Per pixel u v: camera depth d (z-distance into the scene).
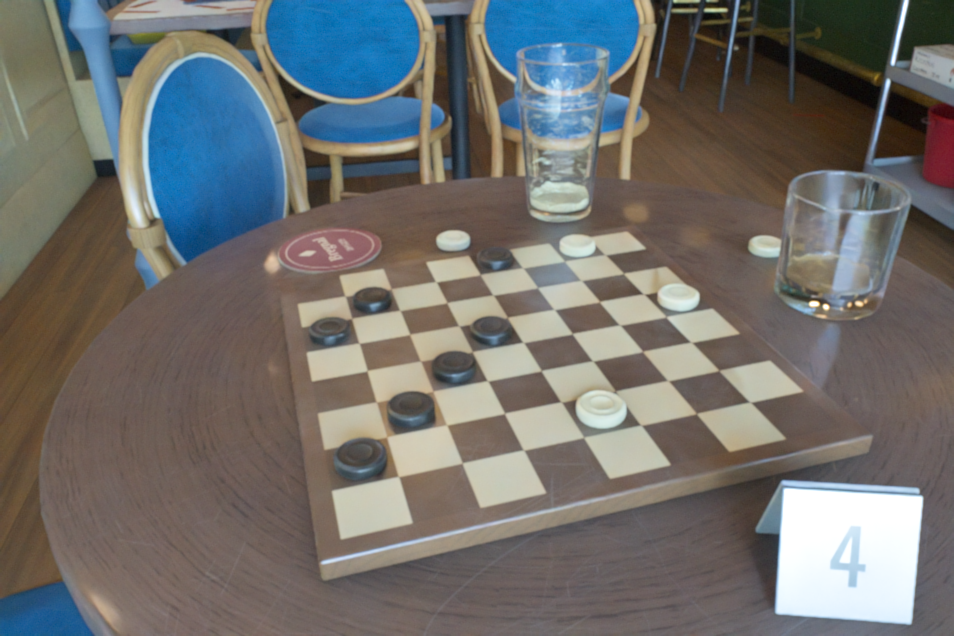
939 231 2.446
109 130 1.142
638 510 0.435
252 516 0.441
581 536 0.420
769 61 4.386
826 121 3.428
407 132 1.930
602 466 0.446
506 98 3.911
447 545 0.410
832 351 0.563
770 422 0.475
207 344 0.599
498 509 0.420
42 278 2.369
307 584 0.398
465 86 2.352
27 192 2.506
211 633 0.375
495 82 4.186
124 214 2.780
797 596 0.371
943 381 0.528
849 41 3.690
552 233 0.751
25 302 2.242
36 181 2.579
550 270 0.655
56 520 0.443
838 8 3.762
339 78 1.808
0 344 2.049
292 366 0.544
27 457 1.653
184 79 0.941
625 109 2.002
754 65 4.318
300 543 0.422
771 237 0.710
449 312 0.601
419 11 1.704
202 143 0.949
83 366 0.578
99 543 0.427
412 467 0.451
